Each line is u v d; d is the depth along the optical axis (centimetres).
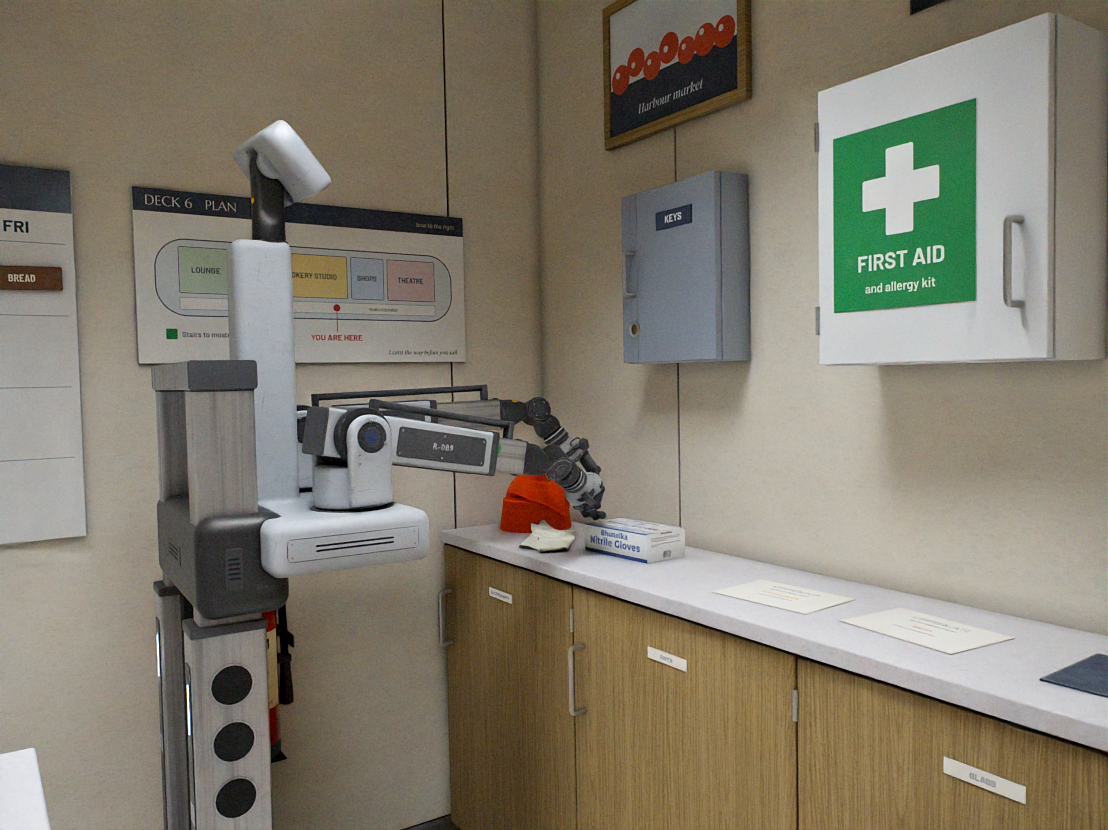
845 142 149.1
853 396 170.3
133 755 202.3
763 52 185.5
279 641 220.3
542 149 256.7
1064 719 103.4
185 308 205.0
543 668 200.5
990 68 127.9
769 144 185.2
